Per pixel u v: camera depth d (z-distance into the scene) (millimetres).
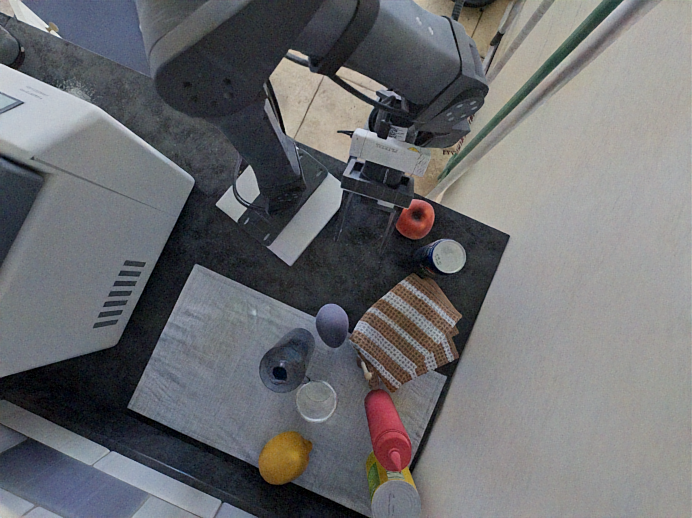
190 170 584
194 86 187
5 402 481
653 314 269
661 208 306
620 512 230
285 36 167
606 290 328
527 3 1372
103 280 446
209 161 585
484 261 582
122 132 372
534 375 376
